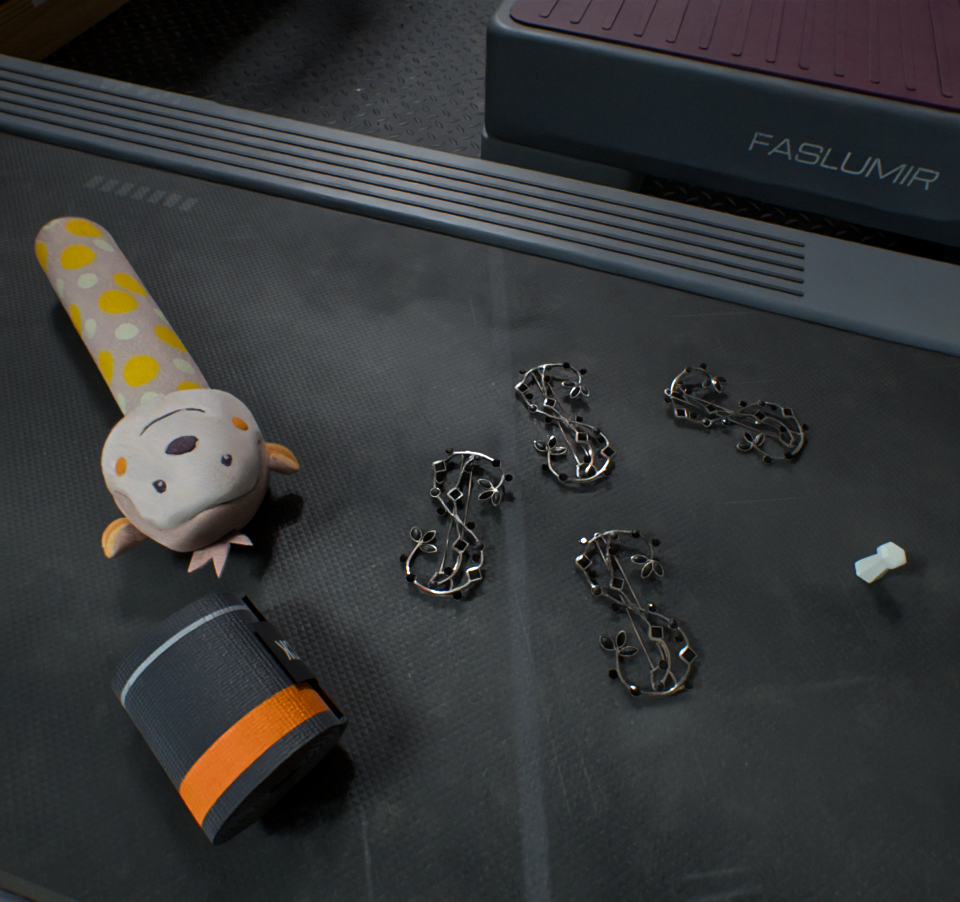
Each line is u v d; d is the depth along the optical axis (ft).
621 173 1.862
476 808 0.822
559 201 1.506
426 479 1.091
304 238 1.422
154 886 0.762
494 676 0.916
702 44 1.610
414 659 0.924
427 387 1.201
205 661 0.772
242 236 1.418
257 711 0.746
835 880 0.795
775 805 0.838
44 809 0.801
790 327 1.333
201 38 2.840
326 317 1.290
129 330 1.059
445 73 2.757
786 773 0.860
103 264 1.154
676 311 1.343
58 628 0.925
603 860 0.796
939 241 1.718
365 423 1.150
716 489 1.105
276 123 1.648
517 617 0.965
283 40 2.862
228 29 2.897
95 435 1.112
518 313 1.319
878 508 1.098
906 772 0.867
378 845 0.795
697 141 1.709
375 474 1.093
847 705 0.913
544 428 1.161
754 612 0.985
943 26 1.735
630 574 1.011
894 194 1.654
